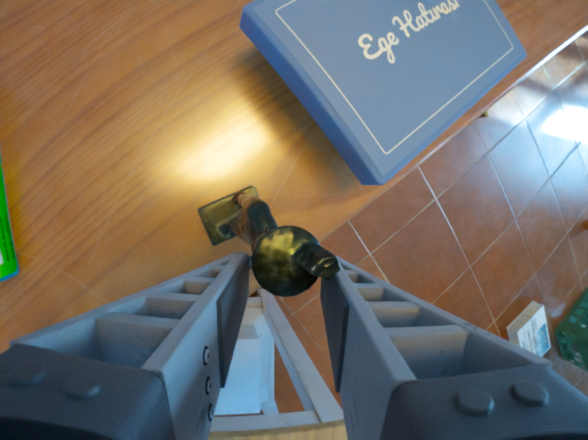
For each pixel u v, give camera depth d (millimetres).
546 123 1361
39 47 206
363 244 1198
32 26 203
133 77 227
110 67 222
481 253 1321
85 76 218
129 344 51
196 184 246
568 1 310
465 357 51
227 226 235
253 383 900
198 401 52
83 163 225
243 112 247
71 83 216
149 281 245
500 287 1367
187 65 235
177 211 245
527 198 1360
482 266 1329
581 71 1399
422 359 52
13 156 211
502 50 208
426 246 1255
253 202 130
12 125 208
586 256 1522
